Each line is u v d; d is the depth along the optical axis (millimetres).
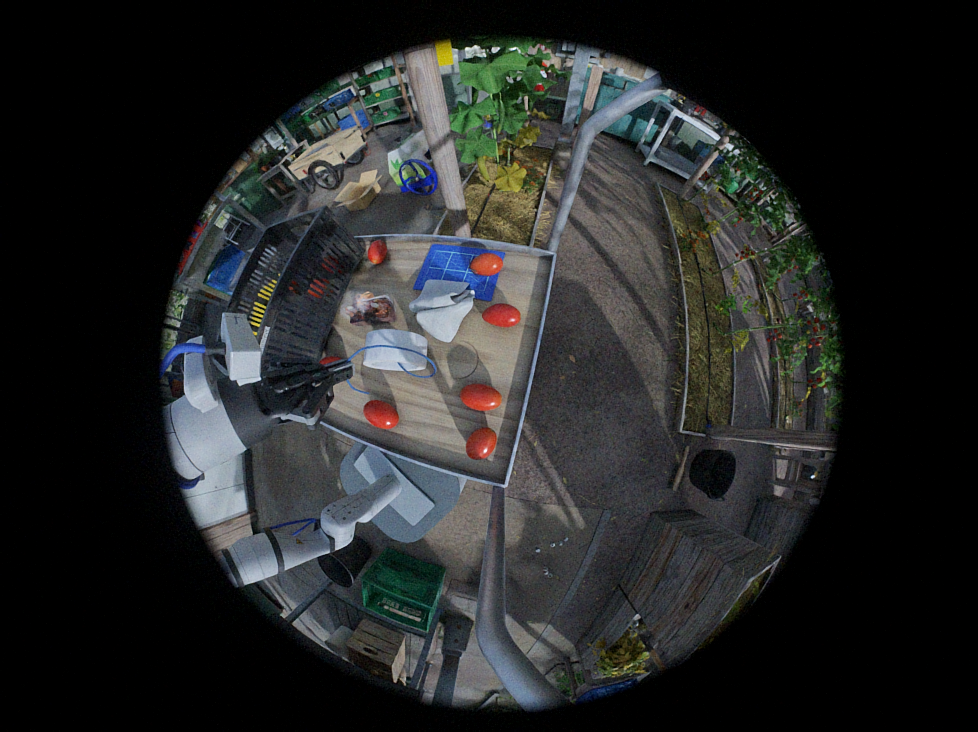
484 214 1044
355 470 629
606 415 943
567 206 252
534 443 928
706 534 537
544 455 922
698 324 945
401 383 353
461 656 502
